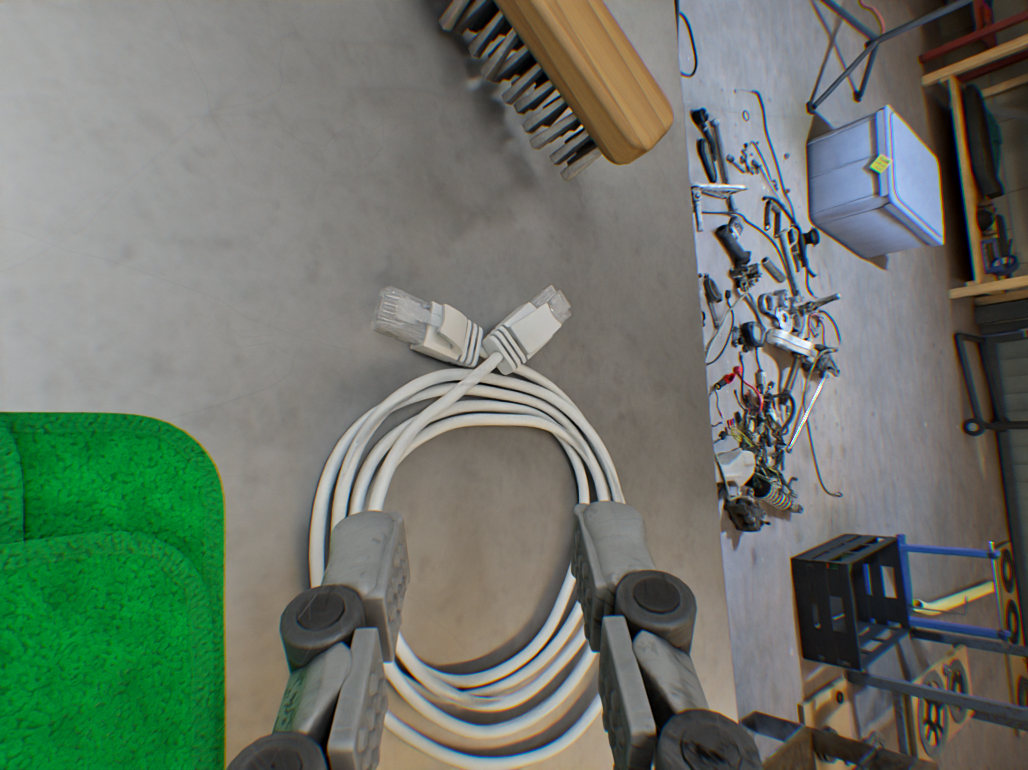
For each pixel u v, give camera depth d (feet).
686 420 0.874
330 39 0.587
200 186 0.498
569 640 0.691
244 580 0.486
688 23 6.452
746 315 6.573
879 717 7.473
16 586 0.375
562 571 0.696
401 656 0.528
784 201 7.421
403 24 0.642
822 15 8.806
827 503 7.248
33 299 0.422
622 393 0.794
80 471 0.421
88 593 0.403
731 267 6.491
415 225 0.624
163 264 0.475
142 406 0.455
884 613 7.134
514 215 0.710
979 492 10.863
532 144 0.697
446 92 0.668
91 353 0.439
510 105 0.726
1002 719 7.594
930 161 8.008
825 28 8.822
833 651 6.279
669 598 0.346
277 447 0.513
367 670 0.316
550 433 0.708
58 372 0.426
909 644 8.265
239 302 0.507
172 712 0.429
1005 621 10.776
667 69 0.944
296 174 0.550
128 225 0.463
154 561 0.435
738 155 6.848
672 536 0.825
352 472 0.526
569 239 0.764
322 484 0.522
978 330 11.939
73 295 0.436
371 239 0.590
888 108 7.291
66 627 0.390
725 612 0.881
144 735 0.417
